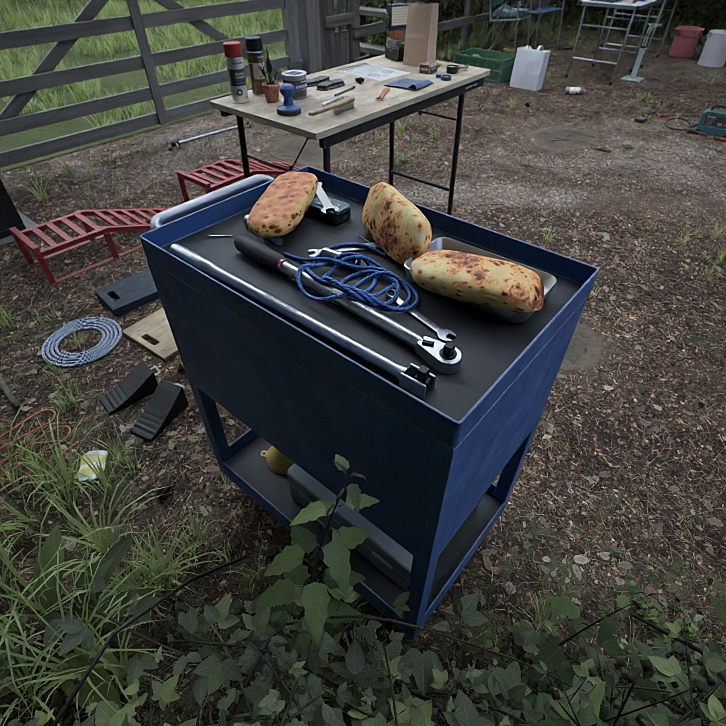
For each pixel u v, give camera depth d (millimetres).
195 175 3004
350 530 728
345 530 724
